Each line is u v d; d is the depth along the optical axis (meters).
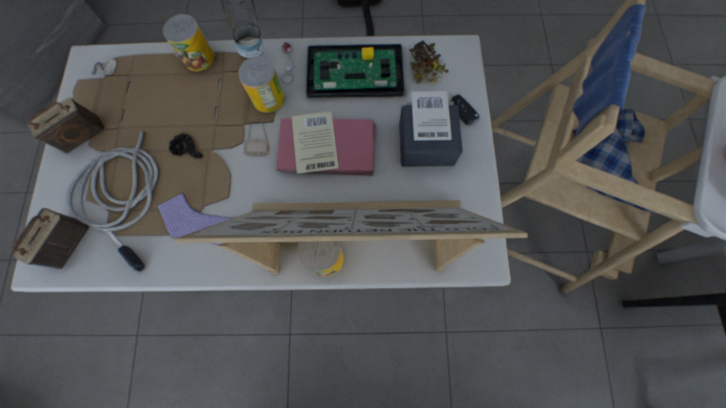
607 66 0.730
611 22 0.799
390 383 1.360
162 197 0.790
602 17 1.821
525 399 1.339
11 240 1.530
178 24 0.796
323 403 1.344
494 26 1.809
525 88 1.708
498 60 1.753
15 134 1.673
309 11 1.848
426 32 1.803
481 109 0.845
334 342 1.404
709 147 0.789
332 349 1.397
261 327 1.422
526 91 1.703
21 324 1.432
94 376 1.376
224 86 0.867
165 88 0.867
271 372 1.375
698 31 1.794
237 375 1.374
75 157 0.823
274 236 0.453
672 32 1.792
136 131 0.836
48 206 0.791
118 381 1.371
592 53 0.896
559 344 1.391
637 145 1.011
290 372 1.375
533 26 1.808
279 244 0.756
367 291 1.456
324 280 0.740
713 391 1.335
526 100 1.197
